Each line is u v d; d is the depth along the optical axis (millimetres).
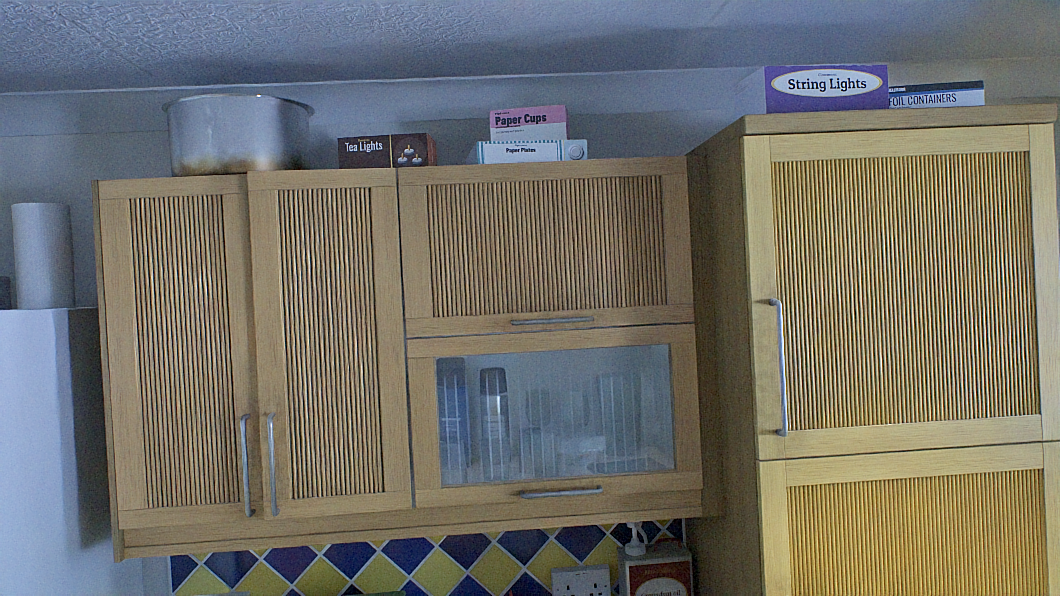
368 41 1670
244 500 1644
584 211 1693
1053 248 1541
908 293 1529
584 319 1647
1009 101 2165
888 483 1529
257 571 2034
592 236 1692
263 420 1627
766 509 1507
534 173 1678
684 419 1704
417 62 1839
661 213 1704
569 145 1764
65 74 1788
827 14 1652
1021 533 1547
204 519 1639
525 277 1684
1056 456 1545
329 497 1645
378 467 1663
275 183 1627
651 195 1701
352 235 1656
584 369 2078
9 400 1476
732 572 1708
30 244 1724
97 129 1998
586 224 1692
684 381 1704
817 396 1516
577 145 1768
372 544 2054
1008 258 1540
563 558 2087
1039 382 1543
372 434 1660
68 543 1653
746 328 1531
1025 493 1546
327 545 2046
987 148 1530
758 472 1513
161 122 2006
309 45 1675
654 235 1704
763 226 1502
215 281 1641
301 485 1643
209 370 1641
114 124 1999
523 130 1816
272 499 1591
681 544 2109
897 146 1518
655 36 1739
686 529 2099
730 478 1686
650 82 2056
